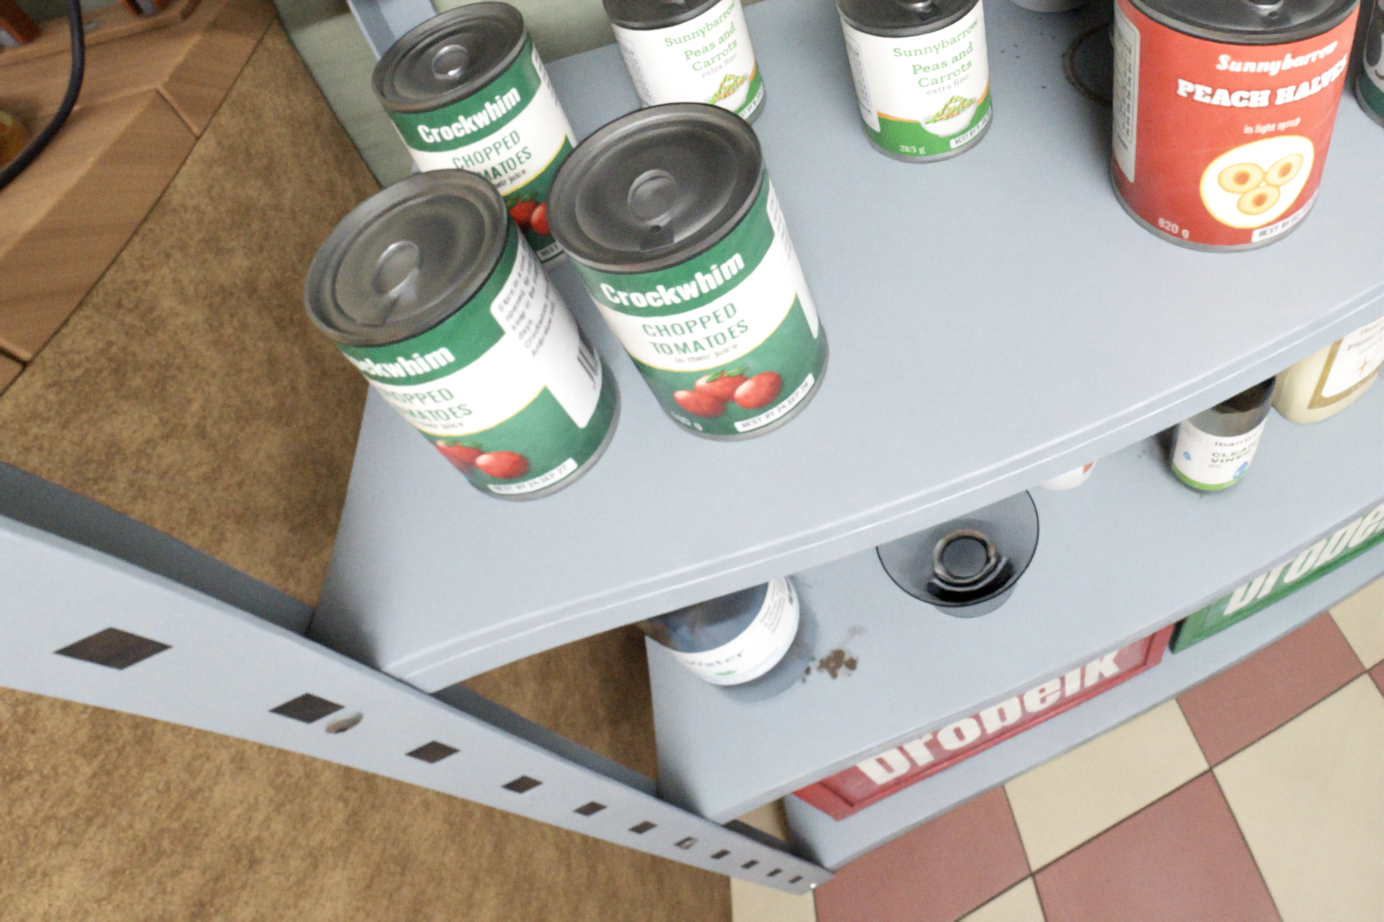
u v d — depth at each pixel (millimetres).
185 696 191
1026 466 292
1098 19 505
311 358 368
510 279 248
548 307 269
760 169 266
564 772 307
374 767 247
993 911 621
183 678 187
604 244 247
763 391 287
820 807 597
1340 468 587
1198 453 539
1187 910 612
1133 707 721
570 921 420
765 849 501
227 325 317
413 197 267
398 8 458
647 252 243
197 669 187
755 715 472
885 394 312
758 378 282
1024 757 691
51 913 211
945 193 400
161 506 263
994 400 307
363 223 256
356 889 298
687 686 488
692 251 241
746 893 641
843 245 377
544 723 454
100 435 250
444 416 238
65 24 374
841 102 461
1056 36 494
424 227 254
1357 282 332
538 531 264
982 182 404
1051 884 632
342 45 459
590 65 507
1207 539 557
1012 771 682
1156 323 329
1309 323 320
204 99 343
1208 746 706
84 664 171
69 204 260
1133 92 339
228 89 364
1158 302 337
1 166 274
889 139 414
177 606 173
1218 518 569
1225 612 731
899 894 634
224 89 360
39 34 354
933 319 341
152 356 276
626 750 546
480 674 410
